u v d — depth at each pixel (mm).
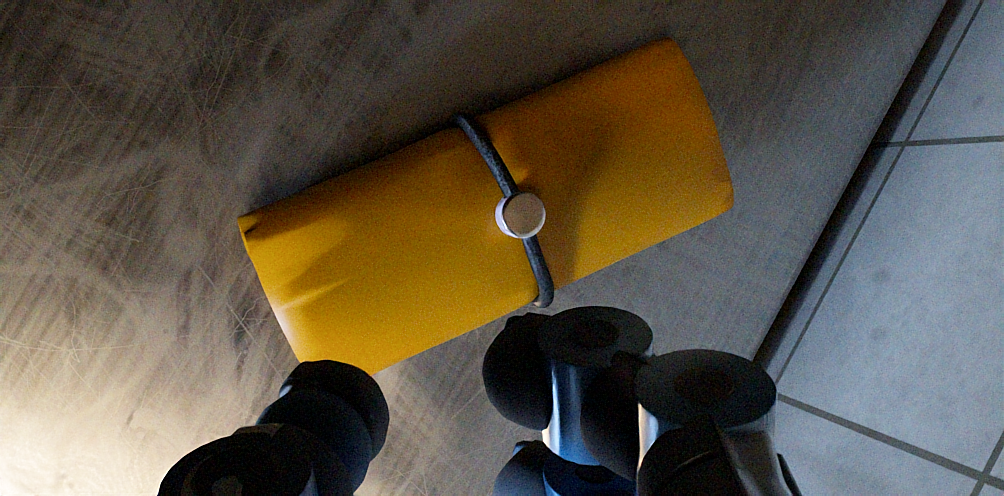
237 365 295
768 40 332
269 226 260
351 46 297
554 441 181
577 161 278
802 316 348
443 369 311
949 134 329
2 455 280
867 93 343
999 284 274
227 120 289
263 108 292
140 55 282
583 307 187
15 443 281
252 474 167
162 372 290
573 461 180
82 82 279
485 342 314
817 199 341
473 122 274
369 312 262
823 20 337
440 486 314
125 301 286
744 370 164
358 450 190
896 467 272
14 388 280
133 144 283
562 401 175
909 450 271
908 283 308
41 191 278
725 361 166
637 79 290
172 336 290
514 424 318
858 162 345
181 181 287
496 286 274
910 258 313
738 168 332
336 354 262
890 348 299
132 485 290
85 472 286
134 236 285
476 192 269
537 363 178
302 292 256
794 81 335
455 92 306
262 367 297
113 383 286
